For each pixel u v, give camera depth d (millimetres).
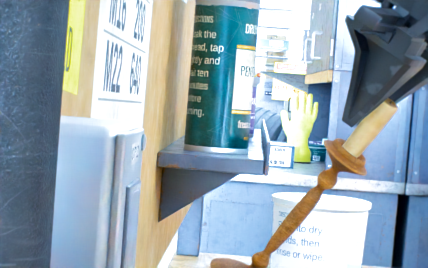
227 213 4188
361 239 1782
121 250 360
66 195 347
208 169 1098
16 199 207
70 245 347
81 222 347
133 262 389
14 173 206
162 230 1257
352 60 4131
